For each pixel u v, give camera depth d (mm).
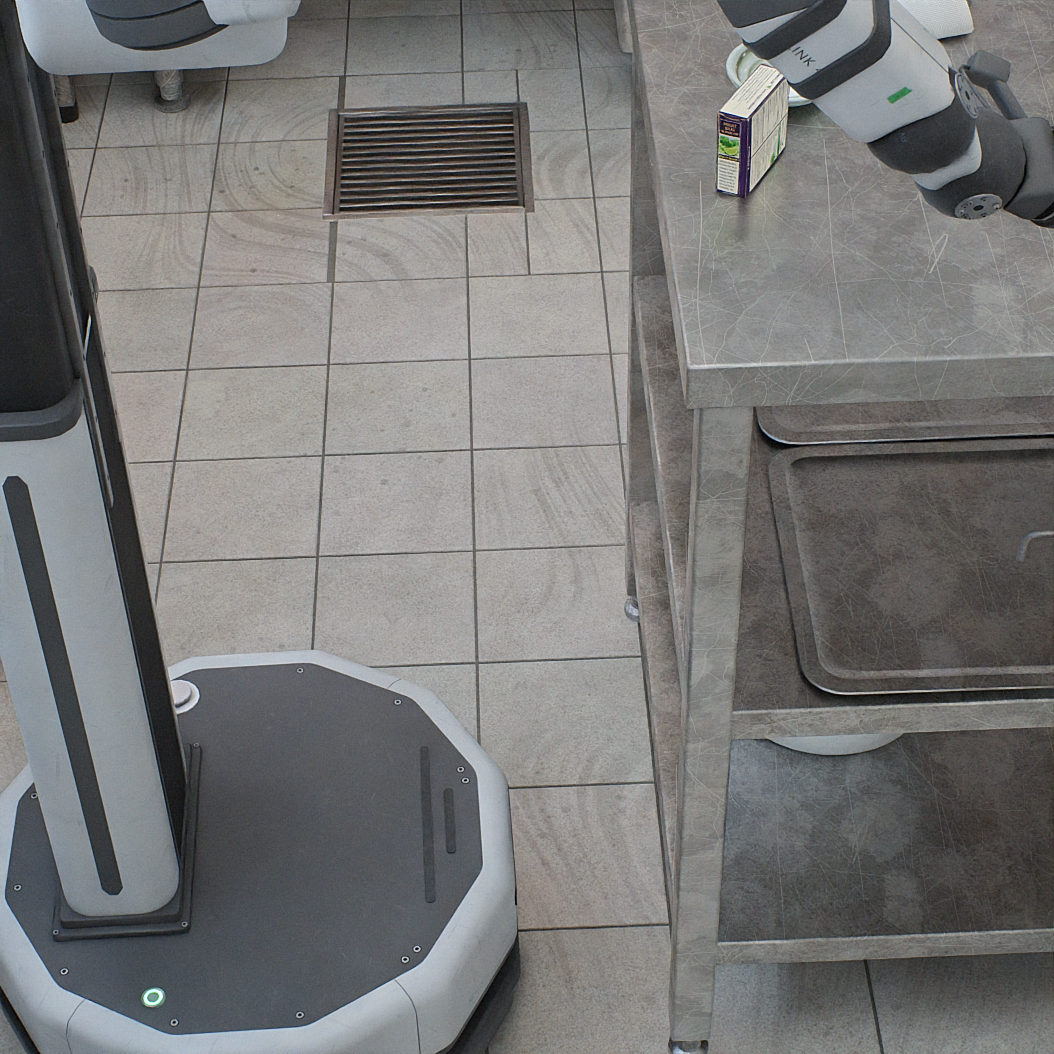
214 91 3561
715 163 1710
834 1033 2152
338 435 2878
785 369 1517
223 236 3240
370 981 1916
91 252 3216
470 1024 2045
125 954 1944
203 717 2162
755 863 2064
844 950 2006
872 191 1675
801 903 2027
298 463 2836
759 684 1802
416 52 3642
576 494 2777
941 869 2053
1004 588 1877
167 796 1940
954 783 2134
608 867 2317
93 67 1356
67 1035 1903
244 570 2683
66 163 1577
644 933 2250
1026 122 1341
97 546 1668
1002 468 1997
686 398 1533
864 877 2048
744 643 1839
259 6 1170
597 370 2972
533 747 2450
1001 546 1917
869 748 2164
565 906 2279
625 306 3083
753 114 1628
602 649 2565
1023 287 1575
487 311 3081
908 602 1866
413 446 2857
